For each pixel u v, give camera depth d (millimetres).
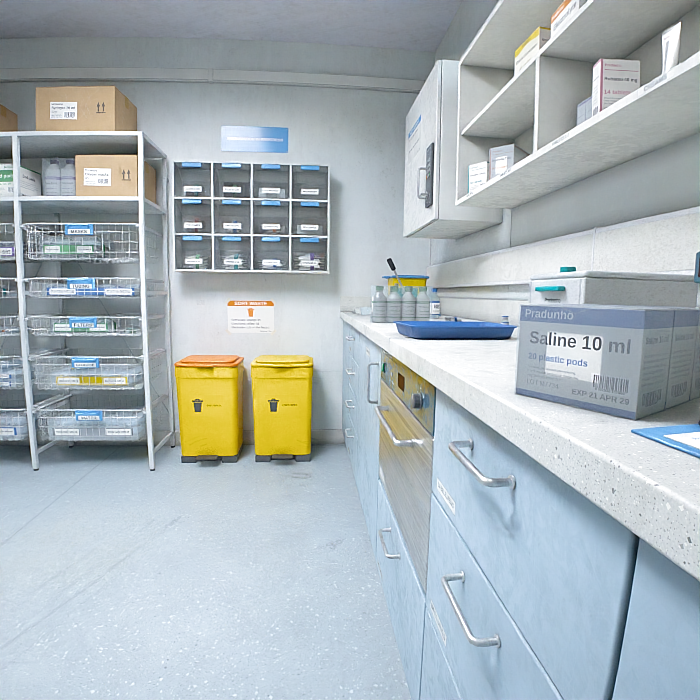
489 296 1945
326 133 2752
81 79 2536
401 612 1052
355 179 2806
